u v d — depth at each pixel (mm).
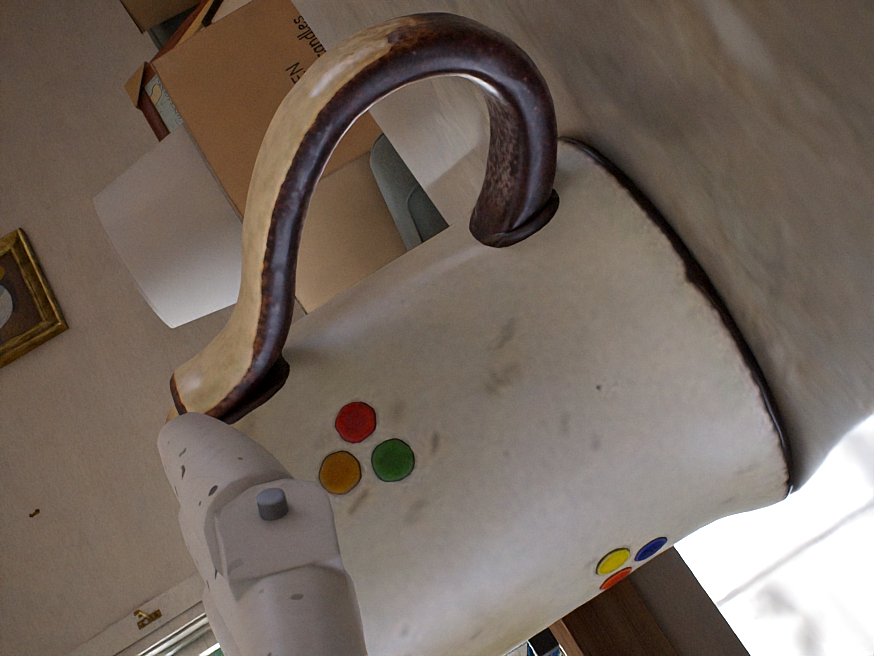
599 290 194
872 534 187
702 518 210
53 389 2931
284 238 189
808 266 149
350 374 197
